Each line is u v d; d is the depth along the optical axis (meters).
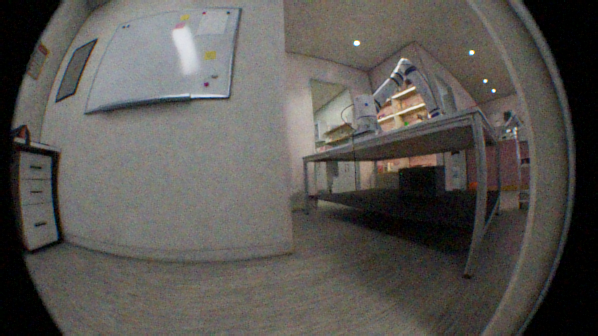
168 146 0.825
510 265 0.226
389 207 1.081
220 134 0.930
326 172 4.162
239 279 0.695
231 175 0.939
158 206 0.785
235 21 0.963
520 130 0.574
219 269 0.773
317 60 2.700
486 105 2.972
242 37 0.993
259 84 1.019
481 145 0.386
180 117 0.854
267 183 1.002
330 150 1.505
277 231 1.003
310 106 2.584
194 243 0.839
